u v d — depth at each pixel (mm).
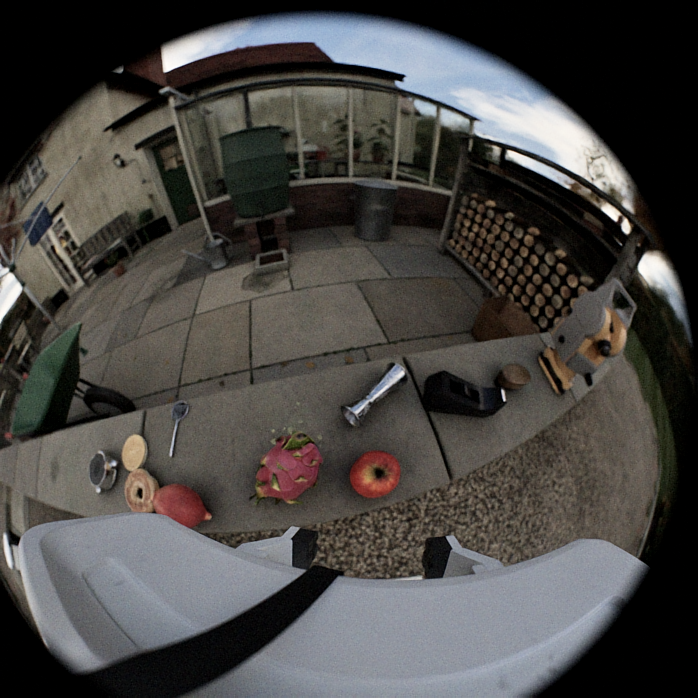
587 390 319
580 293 507
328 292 1348
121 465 309
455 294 1338
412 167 1481
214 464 316
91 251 2204
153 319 1398
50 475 272
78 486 273
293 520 273
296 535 91
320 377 384
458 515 608
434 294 1329
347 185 1562
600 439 577
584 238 404
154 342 1257
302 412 354
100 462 272
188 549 52
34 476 255
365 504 279
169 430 346
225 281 1524
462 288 1383
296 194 1589
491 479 652
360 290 1352
